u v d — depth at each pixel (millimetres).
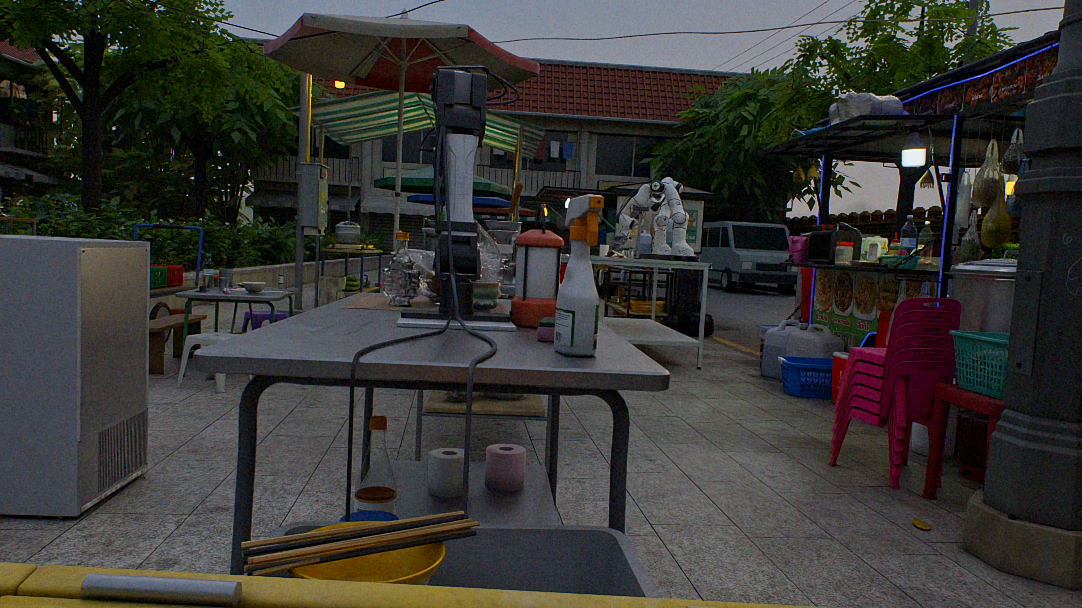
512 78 6206
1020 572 2300
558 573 897
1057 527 2275
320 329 1218
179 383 4366
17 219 4822
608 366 991
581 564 900
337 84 7548
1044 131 2304
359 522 819
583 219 1072
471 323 1346
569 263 1079
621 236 6742
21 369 2283
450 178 1421
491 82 6478
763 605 322
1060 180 2244
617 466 1046
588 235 1040
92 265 2353
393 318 1451
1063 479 2265
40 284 2266
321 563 778
